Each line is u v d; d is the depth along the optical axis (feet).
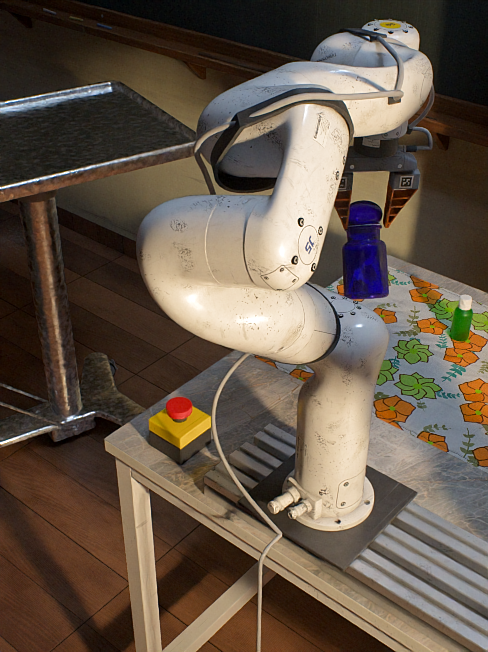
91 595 7.034
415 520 3.896
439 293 5.694
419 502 4.168
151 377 9.379
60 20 9.772
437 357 5.116
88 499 7.903
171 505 7.846
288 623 6.824
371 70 3.036
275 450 4.287
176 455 4.358
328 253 9.187
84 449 8.445
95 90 7.841
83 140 6.909
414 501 4.173
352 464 3.688
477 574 3.650
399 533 3.833
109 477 8.134
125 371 9.465
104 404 8.477
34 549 7.423
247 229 2.461
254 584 6.246
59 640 6.688
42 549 7.423
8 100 7.486
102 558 7.346
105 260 11.415
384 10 7.494
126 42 9.240
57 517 7.722
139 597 5.148
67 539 7.515
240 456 4.231
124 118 7.297
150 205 10.752
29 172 6.414
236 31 8.641
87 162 6.564
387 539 3.805
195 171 9.964
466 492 4.224
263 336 2.827
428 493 4.217
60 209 12.040
